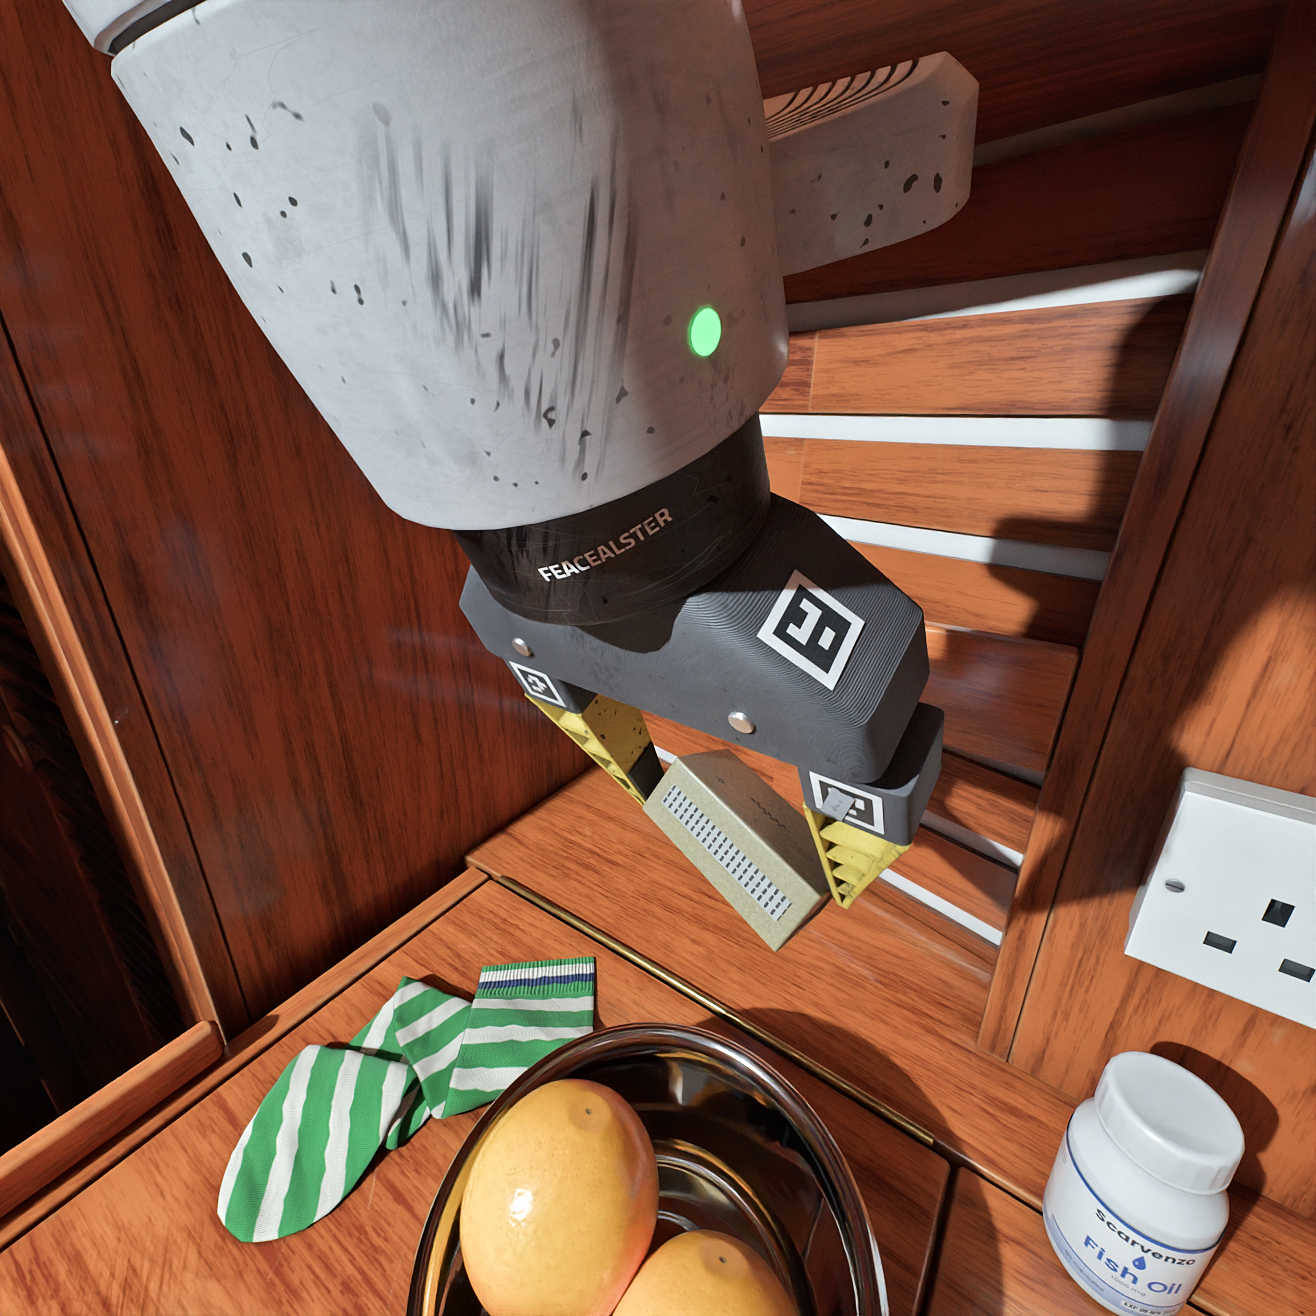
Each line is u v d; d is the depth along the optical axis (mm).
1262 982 265
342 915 450
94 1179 325
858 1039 386
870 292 379
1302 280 218
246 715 366
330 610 391
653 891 493
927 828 449
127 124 277
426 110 58
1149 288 298
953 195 111
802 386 425
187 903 365
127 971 543
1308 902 248
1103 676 285
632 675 139
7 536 302
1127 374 306
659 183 67
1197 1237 252
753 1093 300
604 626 129
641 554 100
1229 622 255
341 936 454
